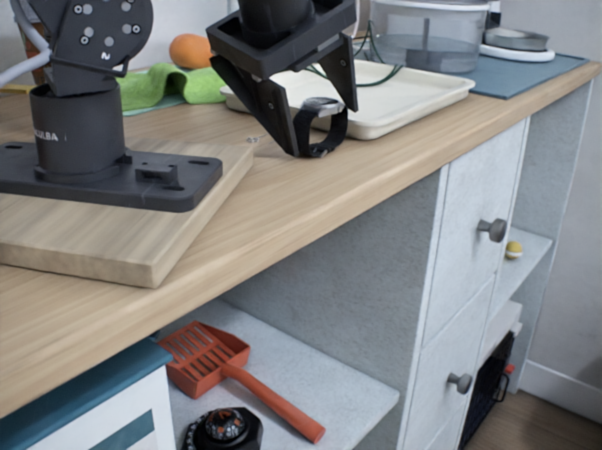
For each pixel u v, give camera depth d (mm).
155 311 306
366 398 715
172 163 402
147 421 466
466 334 859
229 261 344
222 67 475
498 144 714
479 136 616
